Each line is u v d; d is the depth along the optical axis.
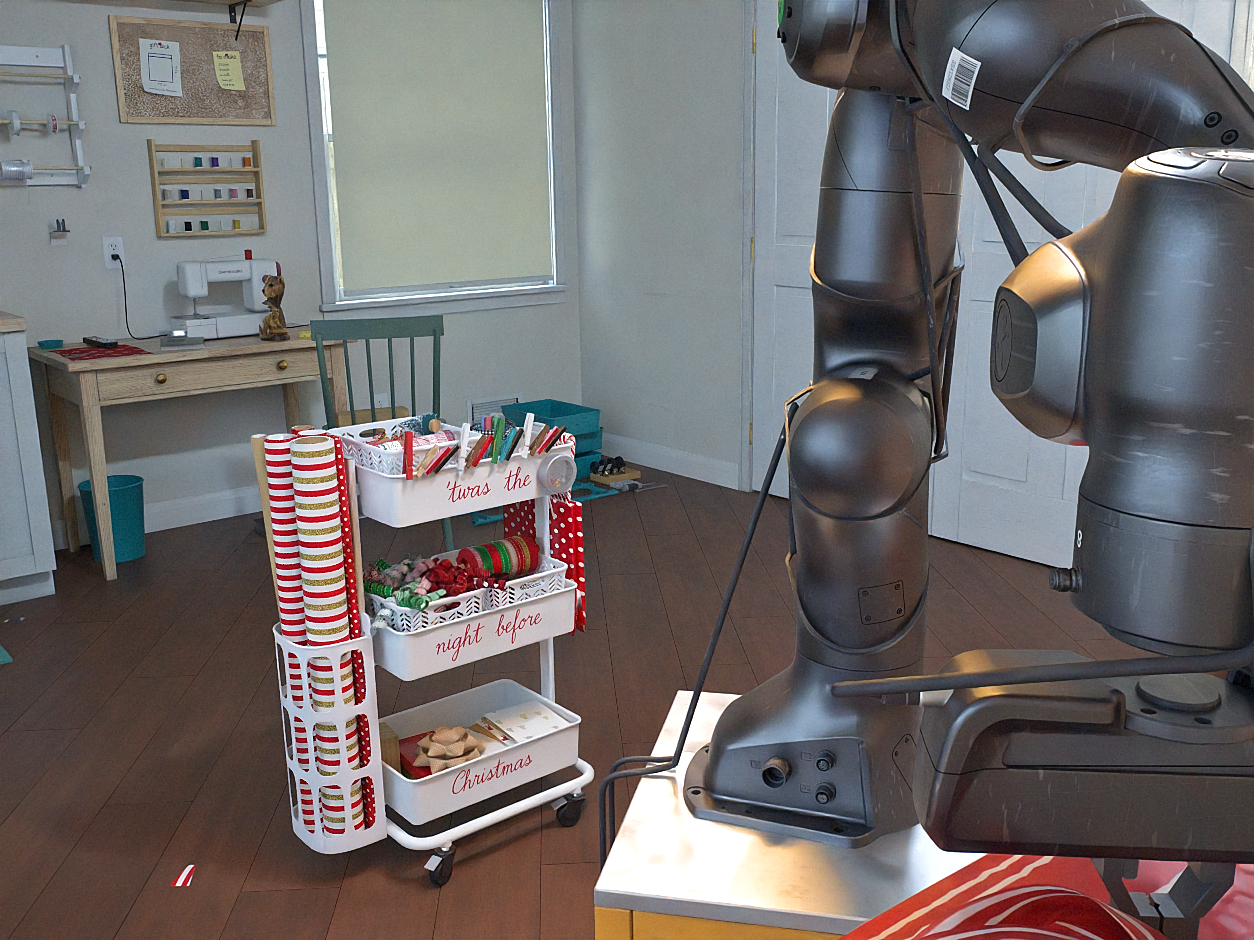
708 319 4.985
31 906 2.164
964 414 4.086
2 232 4.043
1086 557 0.463
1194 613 0.430
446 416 5.291
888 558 0.949
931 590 3.737
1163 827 0.473
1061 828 0.477
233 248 4.556
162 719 2.920
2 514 3.648
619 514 4.655
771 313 4.704
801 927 0.899
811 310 4.543
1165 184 0.421
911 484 0.892
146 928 2.093
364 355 4.985
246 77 4.461
